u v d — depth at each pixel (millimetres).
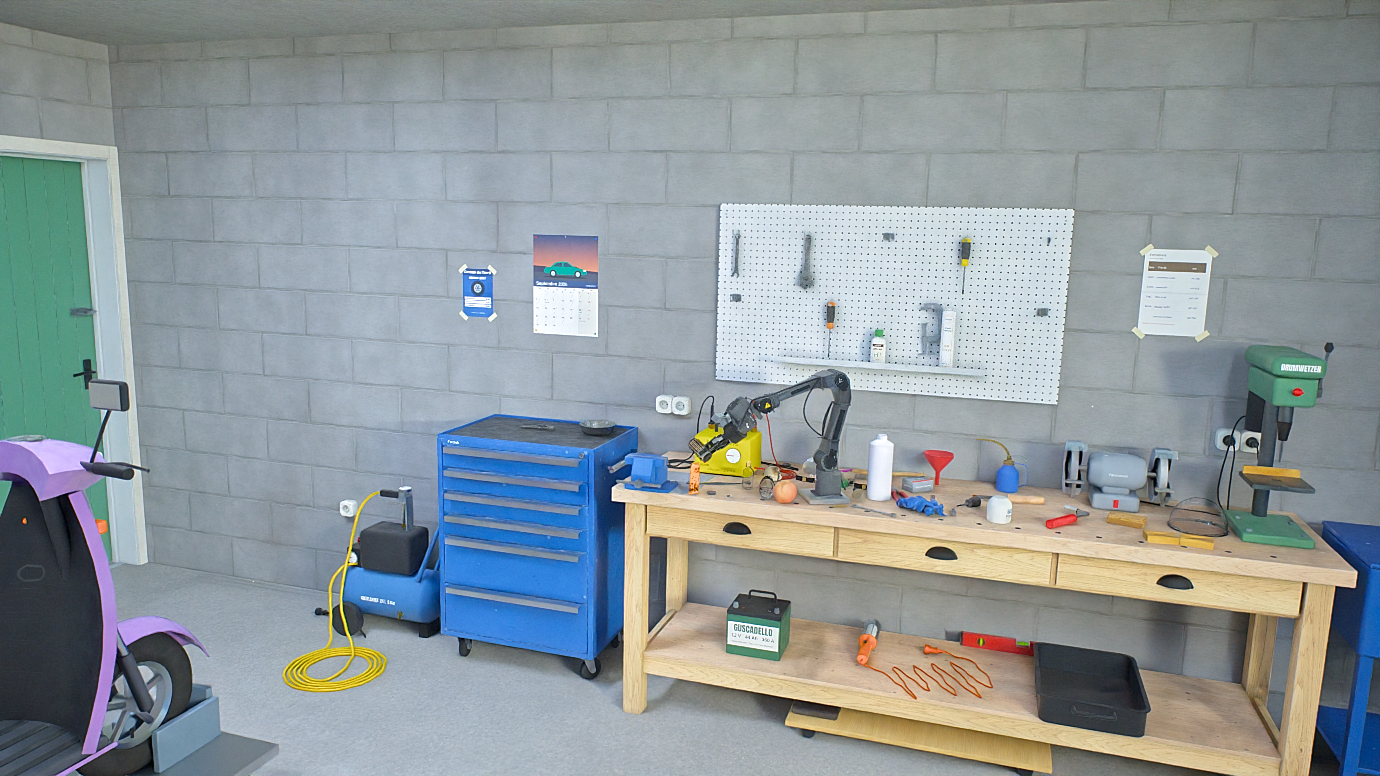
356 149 4194
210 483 4738
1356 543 2966
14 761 2324
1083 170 3312
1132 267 3311
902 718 3396
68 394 4636
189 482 4779
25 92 4167
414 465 4349
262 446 4602
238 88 4336
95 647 2439
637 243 3857
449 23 3837
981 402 3536
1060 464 3482
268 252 4421
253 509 4678
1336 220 3104
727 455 3526
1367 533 3073
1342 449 3197
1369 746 3018
